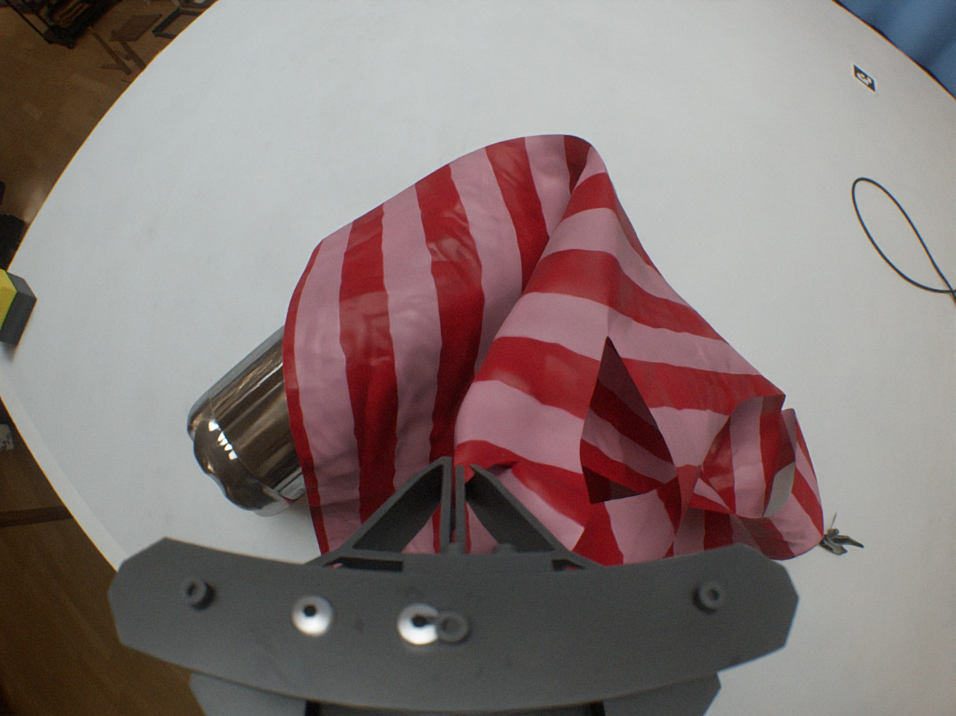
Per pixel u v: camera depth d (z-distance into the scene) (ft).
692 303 0.923
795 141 1.032
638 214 0.966
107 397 0.897
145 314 0.941
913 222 0.986
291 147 1.025
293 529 0.839
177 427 0.882
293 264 0.953
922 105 1.142
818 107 1.076
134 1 6.036
